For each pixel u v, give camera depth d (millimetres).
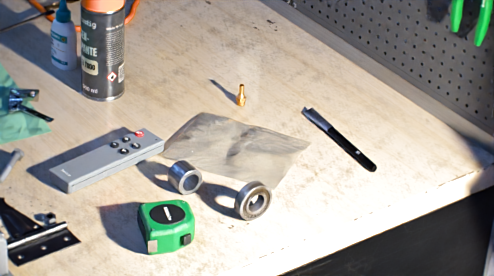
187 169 1836
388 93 2109
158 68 2136
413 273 1960
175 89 2085
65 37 2084
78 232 1765
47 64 2130
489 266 2079
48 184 1853
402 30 2054
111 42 1995
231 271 1718
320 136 1993
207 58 2172
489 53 1912
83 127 1980
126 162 1887
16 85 2068
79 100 2043
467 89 1972
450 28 1965
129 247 1745
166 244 1727
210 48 2200
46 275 1686
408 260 1937
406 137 2004
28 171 1877
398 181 1905
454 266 2016
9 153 1912
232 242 1766
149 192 1850
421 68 2043
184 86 2094
